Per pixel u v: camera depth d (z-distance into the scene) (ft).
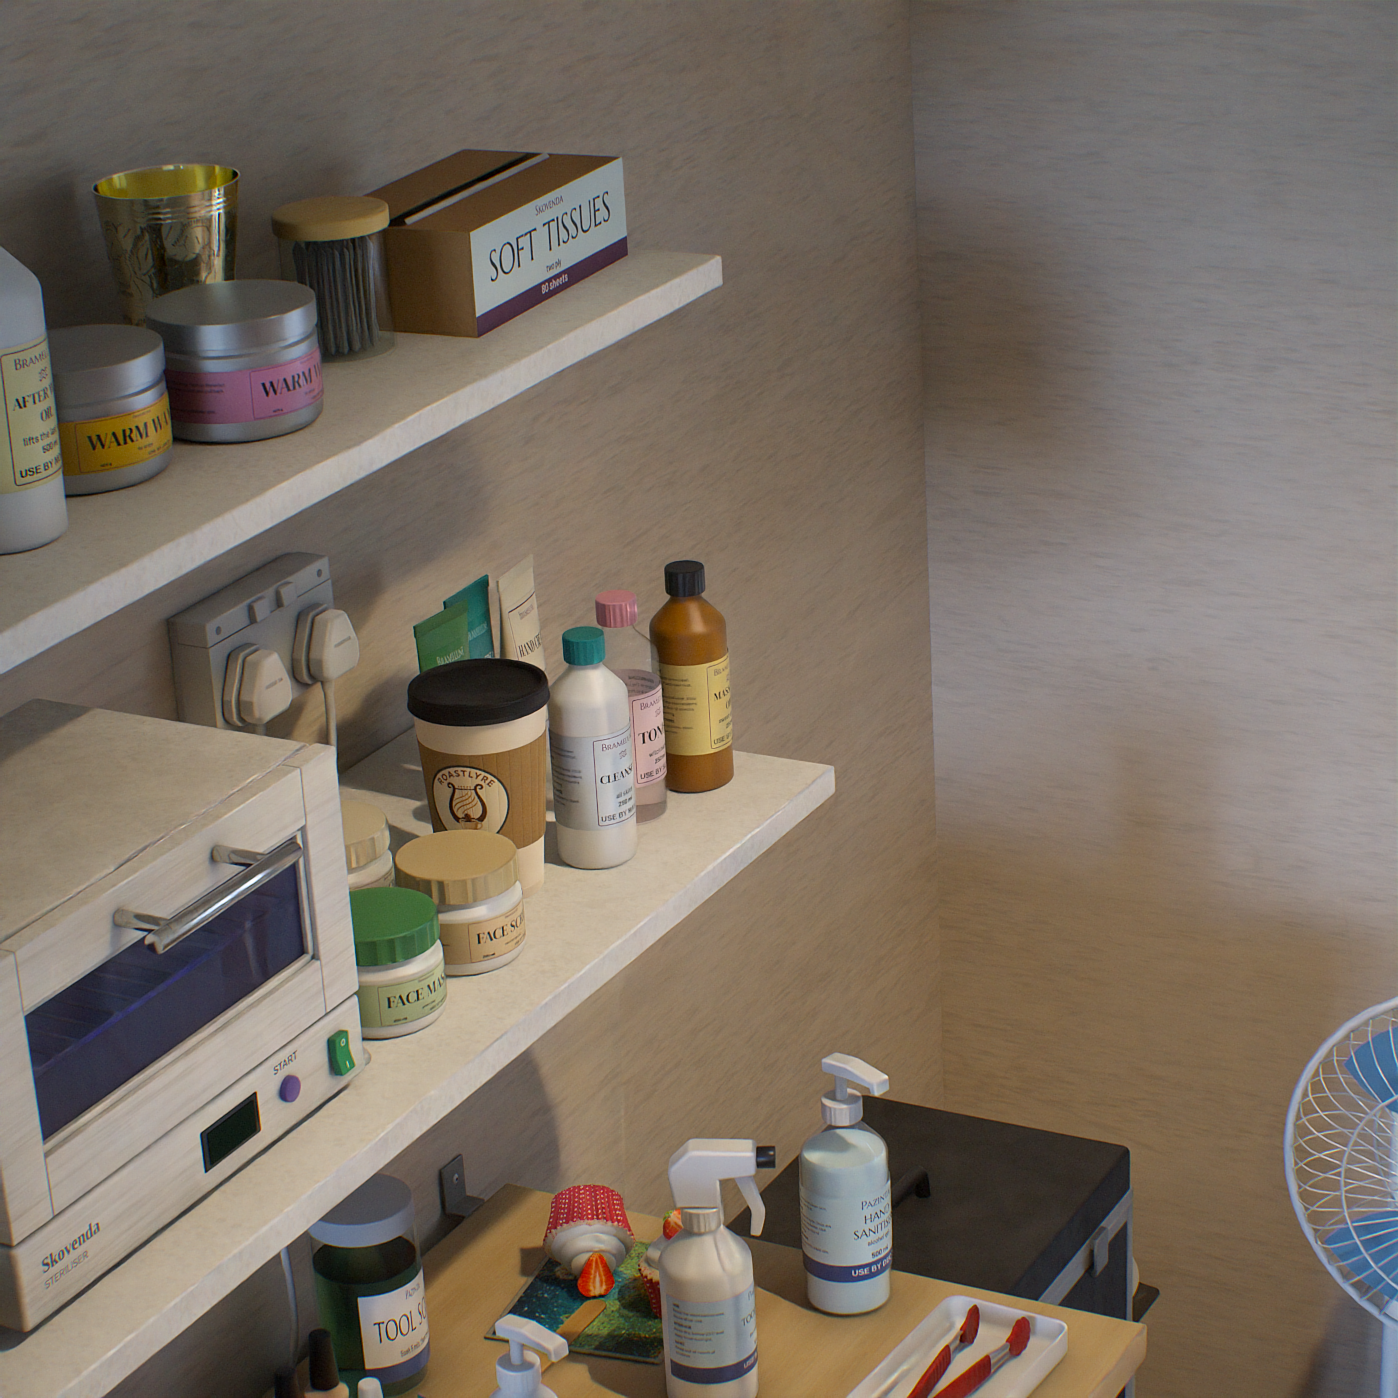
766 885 10.506
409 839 7.973
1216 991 11.284
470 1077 6.945
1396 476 10.352
